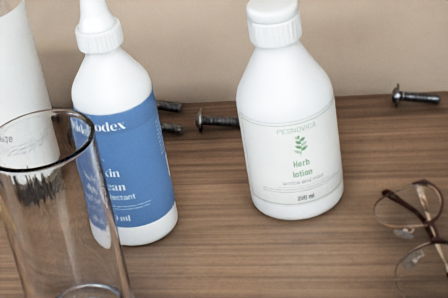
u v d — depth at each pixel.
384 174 0.788
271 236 0.752
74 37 0.927
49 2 0.915
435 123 0.830
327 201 0.757
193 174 0.831
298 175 0.740
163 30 0.907
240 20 0.888
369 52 0.879
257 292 0.707
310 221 0.758
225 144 0.857
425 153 0.801
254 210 0.780
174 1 0.891
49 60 0.944
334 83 0.899
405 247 0.718
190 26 0.900
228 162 0.836
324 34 0.879
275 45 0.711
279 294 0.702
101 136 0.725
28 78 0.784
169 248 0.761
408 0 0.850
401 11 0.856
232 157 0.840
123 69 0.716
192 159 0.848
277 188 0.748
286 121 0.720
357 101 0.875
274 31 0.706
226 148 0.852
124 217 0.755
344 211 0.761
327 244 0.735
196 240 0.763
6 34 0.761
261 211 0.772
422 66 0.876
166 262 0.749
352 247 0.728
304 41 0.886
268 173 0.745
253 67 0.728
